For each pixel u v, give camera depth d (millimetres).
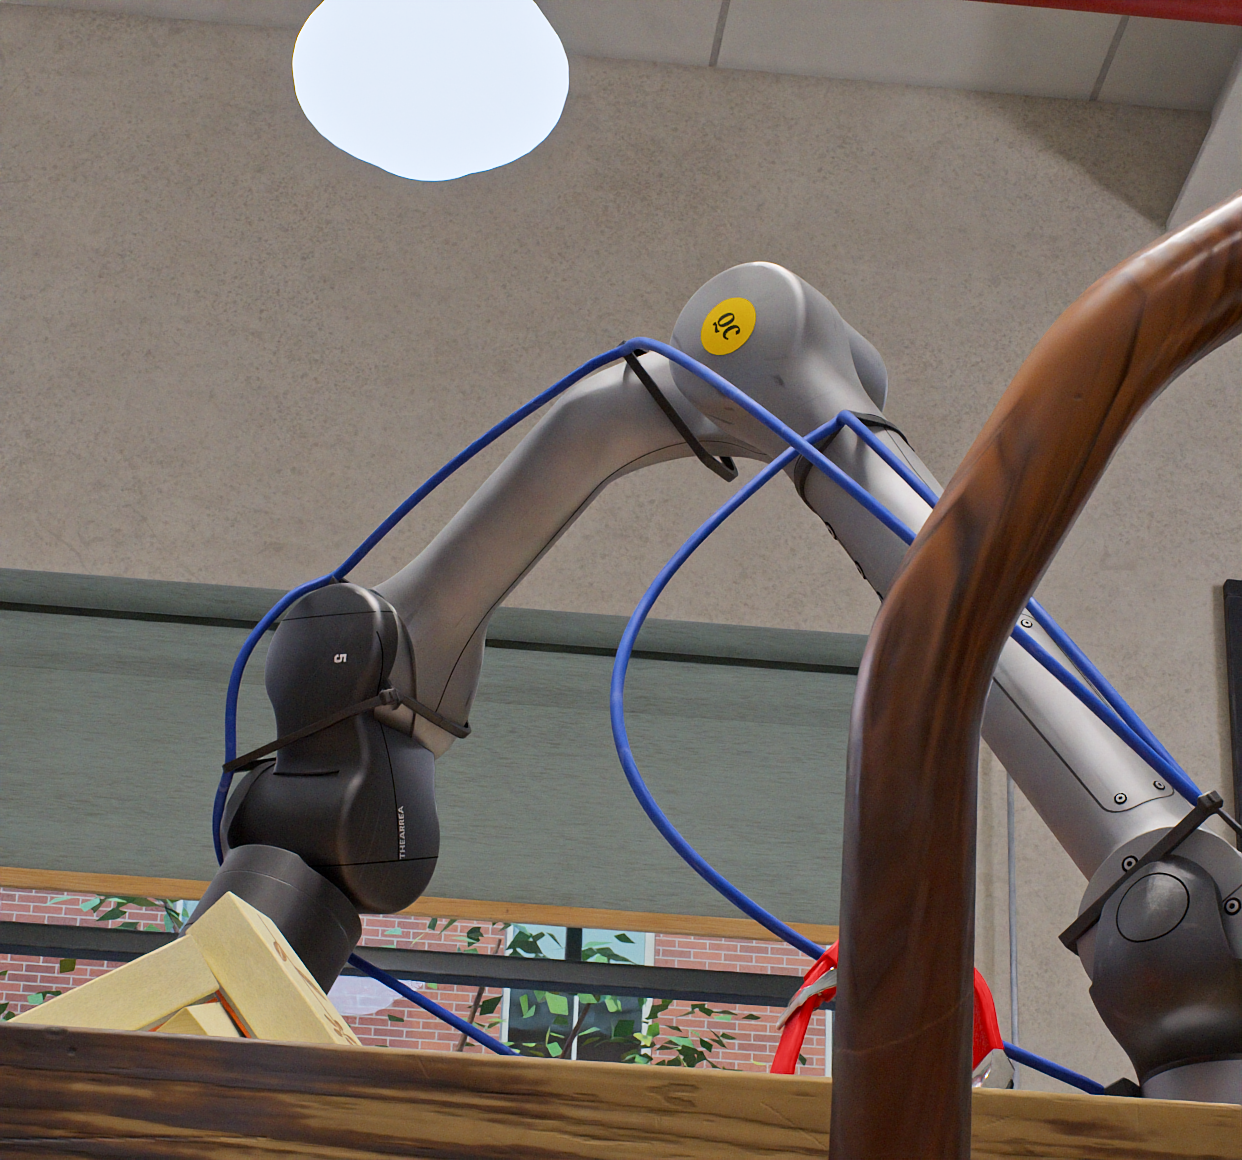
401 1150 858
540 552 1407
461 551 1399
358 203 5056
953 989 630
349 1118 860
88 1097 856
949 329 5064
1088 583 4887
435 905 4509
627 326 5006
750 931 4540
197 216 5015
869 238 5124
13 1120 851
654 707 4694
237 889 1347
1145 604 4881
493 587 1403
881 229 5134
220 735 4602
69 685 4612
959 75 5239
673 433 1386
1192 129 5283
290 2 5130
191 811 4546
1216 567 4922
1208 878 1087
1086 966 1105
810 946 1121
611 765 4643
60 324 4905
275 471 4831
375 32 3470
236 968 1000
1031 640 1114
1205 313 672
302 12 5152
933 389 5012
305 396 4893
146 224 4999
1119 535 4930
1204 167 5025
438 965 4570
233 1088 861
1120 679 4820
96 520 4764
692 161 5155
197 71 5135
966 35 5145
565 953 4613
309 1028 978
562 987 4593
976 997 1000
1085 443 659
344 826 1357
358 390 4907
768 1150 868
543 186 5105
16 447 4804
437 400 4913
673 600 4803
